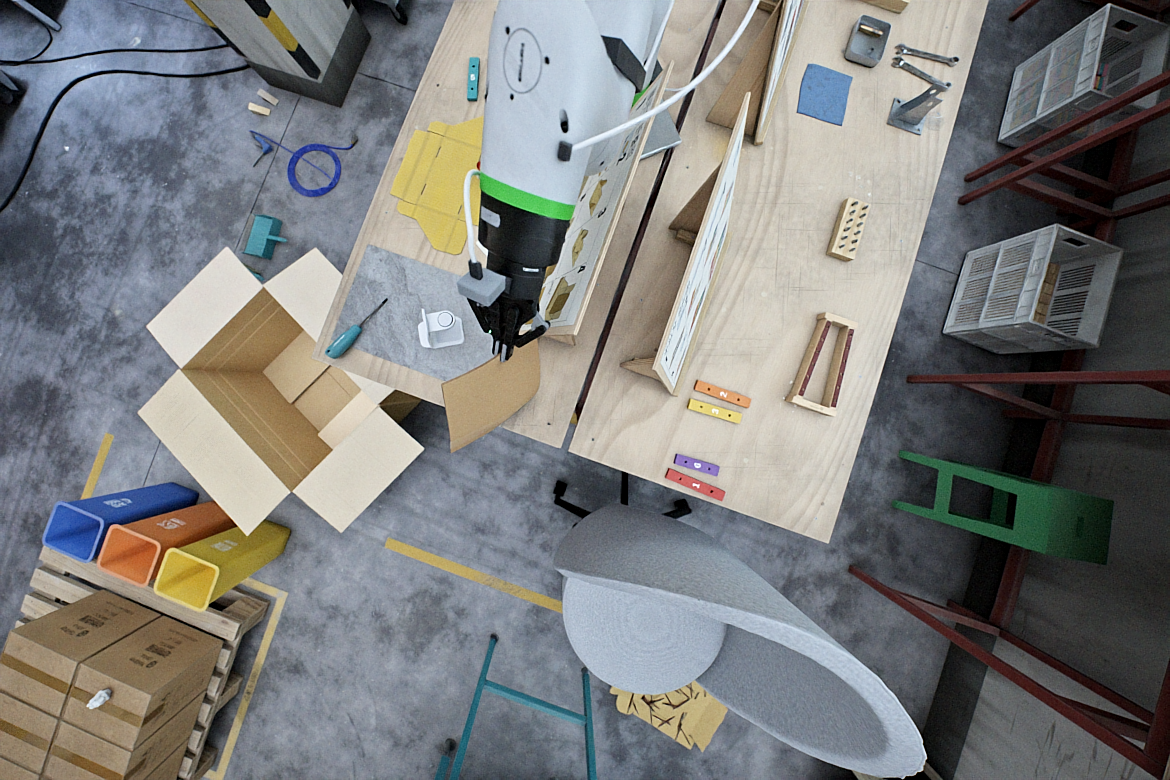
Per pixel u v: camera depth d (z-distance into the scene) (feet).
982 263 4.525
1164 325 3.664
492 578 4.584
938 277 4.778
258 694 4.510
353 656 4.535
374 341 2.103
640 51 0.869
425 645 4.540
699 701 4.483
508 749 4.469
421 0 5.012
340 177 4.874
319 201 4.856
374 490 3.682
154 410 3.638
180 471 4.665
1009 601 3.981
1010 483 3.485
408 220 2.147
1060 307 4.594
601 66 0.640
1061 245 4.061
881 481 4.636
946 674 4.445
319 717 4.494
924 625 4.537
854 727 1.618
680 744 4.468
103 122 4.932
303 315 3.687
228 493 3.587
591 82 0.634
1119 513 3.547
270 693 4.511
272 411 4.269
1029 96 4.614
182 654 3.787
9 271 4.820
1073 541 3.152
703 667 2.679
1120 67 4.759
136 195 4.871
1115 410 3.816
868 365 2.093
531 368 1.700
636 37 0.829
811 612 4.550
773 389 2.087
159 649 3.746
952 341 4.731
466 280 0.811
